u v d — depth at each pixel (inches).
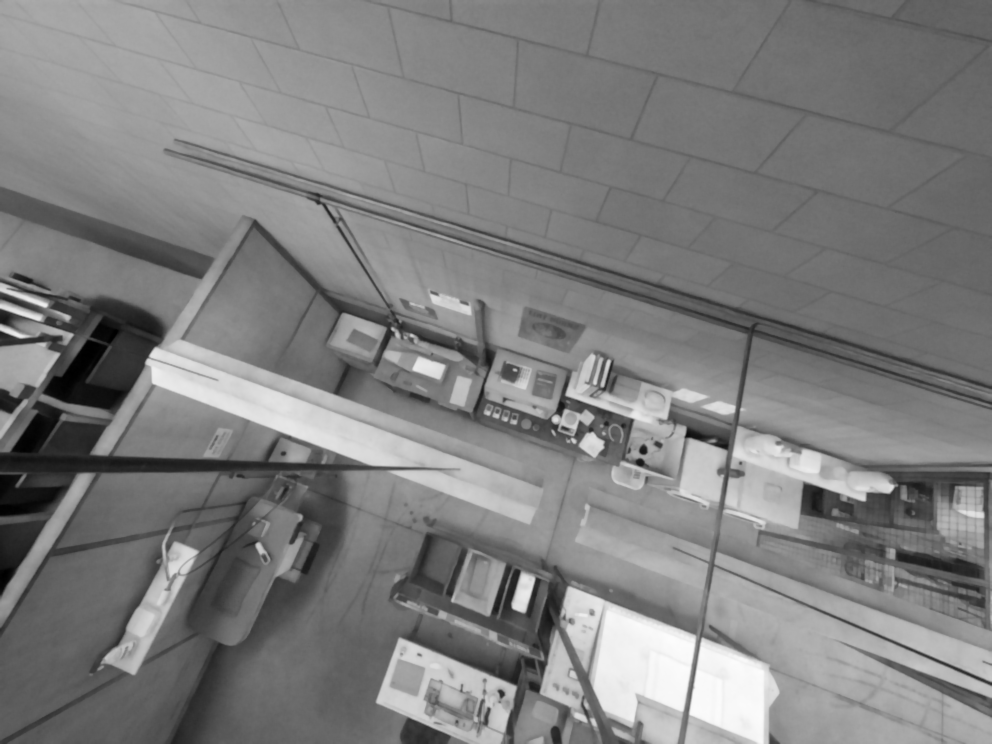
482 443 185.58
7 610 80.08
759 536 170.17
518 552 171.90
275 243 118.16
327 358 171.73
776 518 144.96
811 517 157.94
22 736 91.48
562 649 131.41
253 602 134.93
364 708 155.37
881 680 158.42
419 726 138.65
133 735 129.29
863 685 157.91
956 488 111.02
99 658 98.98
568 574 169.41
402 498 178.33
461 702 131.20
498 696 125.27
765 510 145.76
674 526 77.15
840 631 72.00
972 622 164.44
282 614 164.80
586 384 106.91
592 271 72.49
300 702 155.90
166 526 113.27
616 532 73.88
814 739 152.75
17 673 85.52
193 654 147.17
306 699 156.19
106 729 116.64
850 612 70.10
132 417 91.73
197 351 87.90
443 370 156.89
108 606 102.87
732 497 147.07
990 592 91.52
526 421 153.07
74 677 99.93
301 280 136.27
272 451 153.82
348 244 97.59
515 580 147.46
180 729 153.28
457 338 147.49
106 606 102.27
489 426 183.04
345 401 85.18
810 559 171.31
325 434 81.55
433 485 80.08
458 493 79.46
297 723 153.91
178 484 112.44
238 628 132.66
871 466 123.15
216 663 159.67
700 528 77.98
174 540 118.20
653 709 96.17
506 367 133.01
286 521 142.51
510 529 174.62
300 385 86.16
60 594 89.09
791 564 75.74
